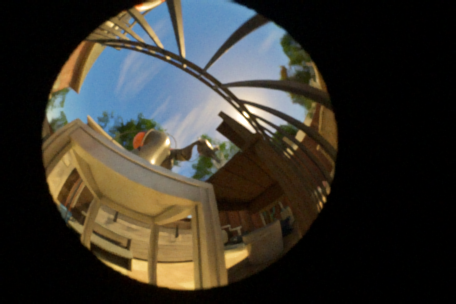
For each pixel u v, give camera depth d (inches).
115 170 4.22
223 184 18.60
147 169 5.98
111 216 28.92
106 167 3.94
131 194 8.44
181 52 8.34
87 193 33.95
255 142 13.04
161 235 37.94
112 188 8.23
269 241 4.62
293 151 8.35
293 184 4.83
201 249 2.89
